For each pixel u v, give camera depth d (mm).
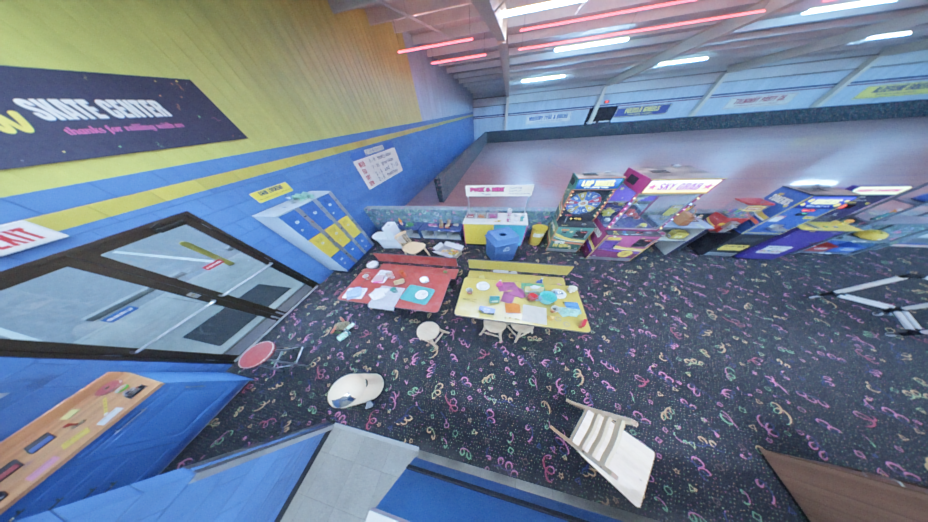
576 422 1780
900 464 1447
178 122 1840
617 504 1406
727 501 1379
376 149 4653
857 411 1690
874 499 1080
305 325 2887
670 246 3376
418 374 2217
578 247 3558
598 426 1474
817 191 2277
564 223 3223
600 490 1462
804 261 3100
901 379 1838
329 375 2287
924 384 1796
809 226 2581
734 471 1483
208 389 1936
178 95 1821
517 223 3402
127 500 789
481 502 1217
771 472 1465
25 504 1193
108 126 1523
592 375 2070
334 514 1473
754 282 2855
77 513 700
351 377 1793
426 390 2083
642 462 1313
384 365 2328
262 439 1864
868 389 1800
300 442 1555
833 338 2169
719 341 2240
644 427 1717
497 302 2160
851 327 2246
